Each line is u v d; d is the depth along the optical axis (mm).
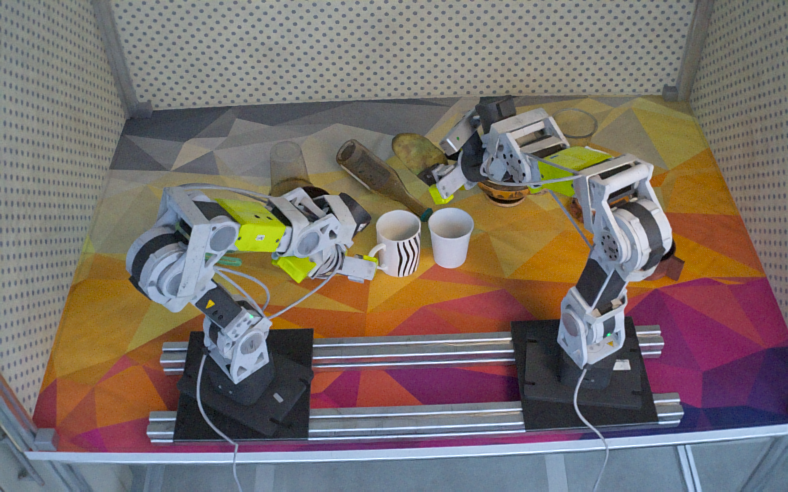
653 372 1279
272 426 1163
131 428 1223
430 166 1285
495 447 1203
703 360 1292
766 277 1412
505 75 1750
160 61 1690
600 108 1759
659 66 1737
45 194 1326
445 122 1729
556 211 1537
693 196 1561
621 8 1627
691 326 1341
